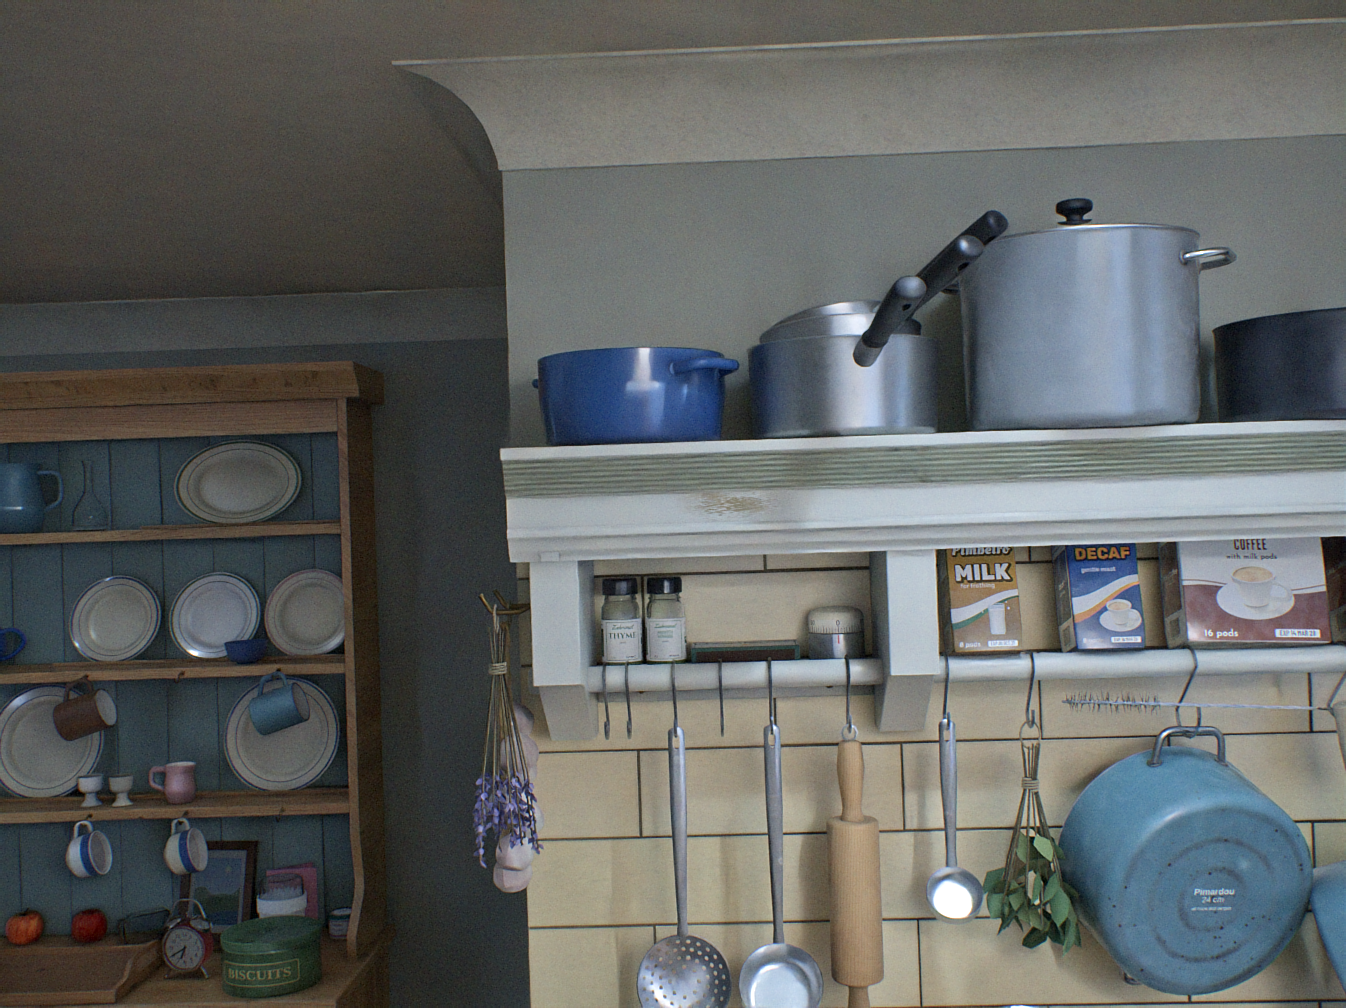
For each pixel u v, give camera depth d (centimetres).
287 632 306.3
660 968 151.1
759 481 140.3
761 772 159.7
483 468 312.3
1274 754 157.9
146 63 150.4
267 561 310.1
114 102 163.7
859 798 149.3
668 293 161.0
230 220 228.6
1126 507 139.9
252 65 152.0
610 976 160.2
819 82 156.5
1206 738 158.1
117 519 311.2
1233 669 147.8
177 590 310.7
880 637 150.4
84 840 286.5
